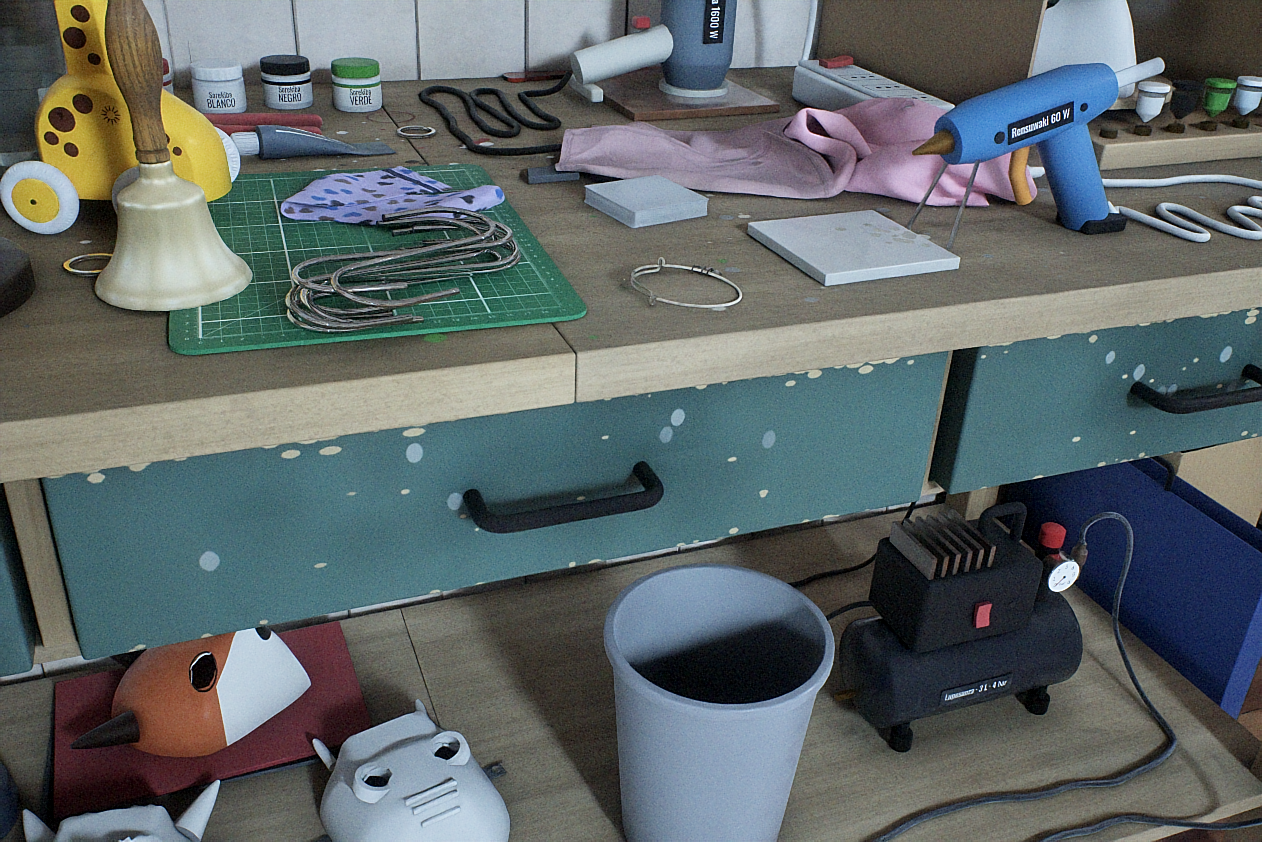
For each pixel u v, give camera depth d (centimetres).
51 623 59.5
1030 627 123.7
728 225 79.0
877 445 72.3
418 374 57.0
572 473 64.7
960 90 106.0
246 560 59.6
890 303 67.7
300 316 57.9
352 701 123.4
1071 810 116.8
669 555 155.8
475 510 61.0
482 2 113.6
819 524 163.4
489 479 62.8
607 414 63.7
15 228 72.3
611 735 123.1
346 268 60.3
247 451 56.9
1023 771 121.2
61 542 55.5
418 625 137.8
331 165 87.3
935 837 112.9
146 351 57.8
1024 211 84.6
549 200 82.2
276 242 71.4
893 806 116.1
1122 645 132.7
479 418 60.8
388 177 83.5
